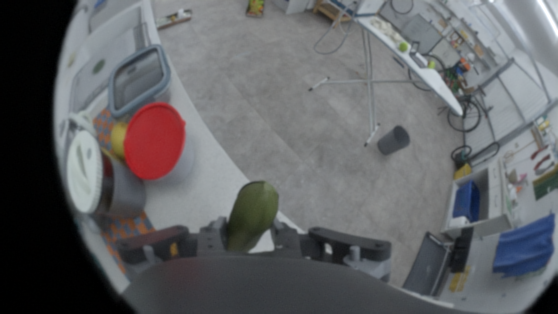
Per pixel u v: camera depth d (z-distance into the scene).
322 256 0.088
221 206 0.233
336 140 1.529
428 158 1.997
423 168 1.852
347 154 1.500
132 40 0.242
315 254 0.087
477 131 2.633
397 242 1.204
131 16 0.296
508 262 0.338
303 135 1.412
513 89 2.087
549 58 0.908
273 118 1.371
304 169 1.260
